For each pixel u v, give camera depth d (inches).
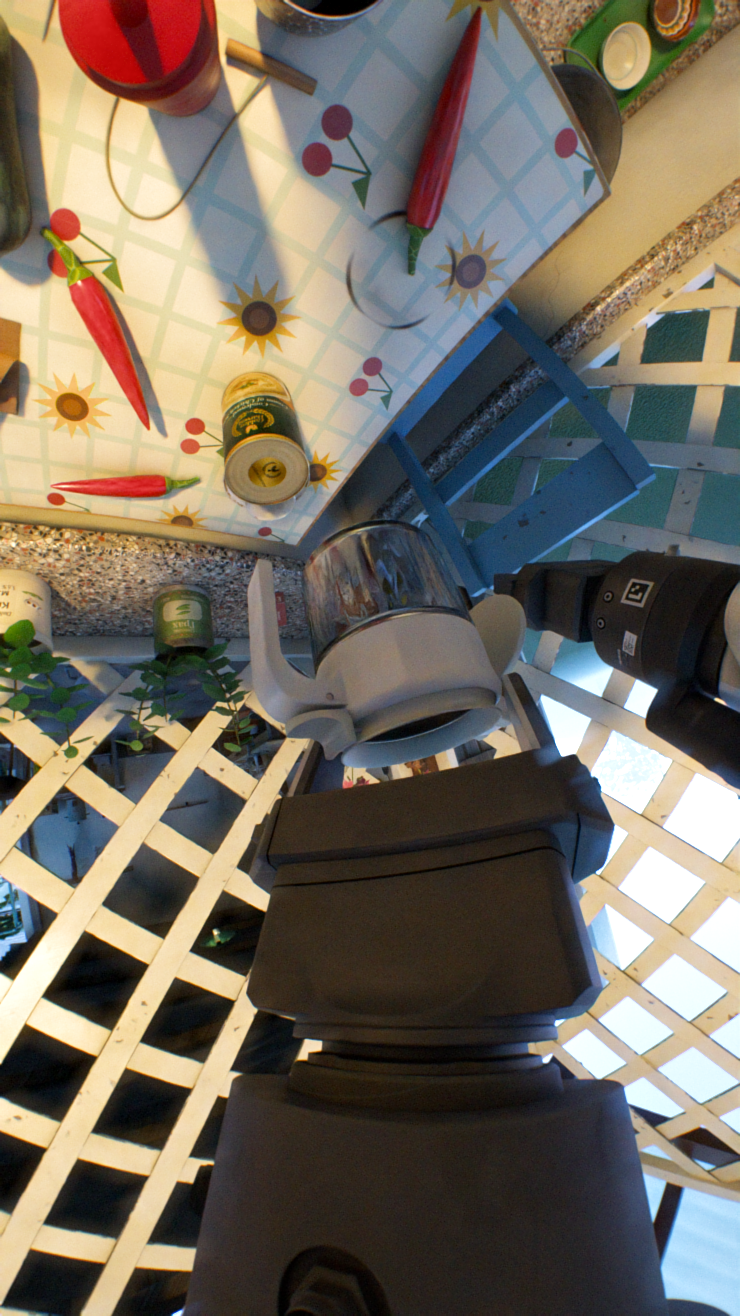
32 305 6.24
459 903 2.75
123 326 8.15
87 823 138.99
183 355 9.92
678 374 17.69
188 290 7.94
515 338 19.00
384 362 12.58
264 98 3.78
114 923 16.62
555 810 3.05
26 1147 21.53
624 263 17.00
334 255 8.21
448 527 26.19
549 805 3.12
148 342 8.99
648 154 12.66
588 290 19.55
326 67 3.36
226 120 4.05
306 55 3.04
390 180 6.30
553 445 25.80
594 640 8.50
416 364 12.97
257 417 10.41
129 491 13.37
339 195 6.50
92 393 9.73
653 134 11.68
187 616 20.03
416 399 25.54
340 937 2.81
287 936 2.94
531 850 2.91
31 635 13.47
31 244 4.83
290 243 7.55
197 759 24.30
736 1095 12.34
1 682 17.32
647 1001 18.99
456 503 34.00
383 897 3.03
